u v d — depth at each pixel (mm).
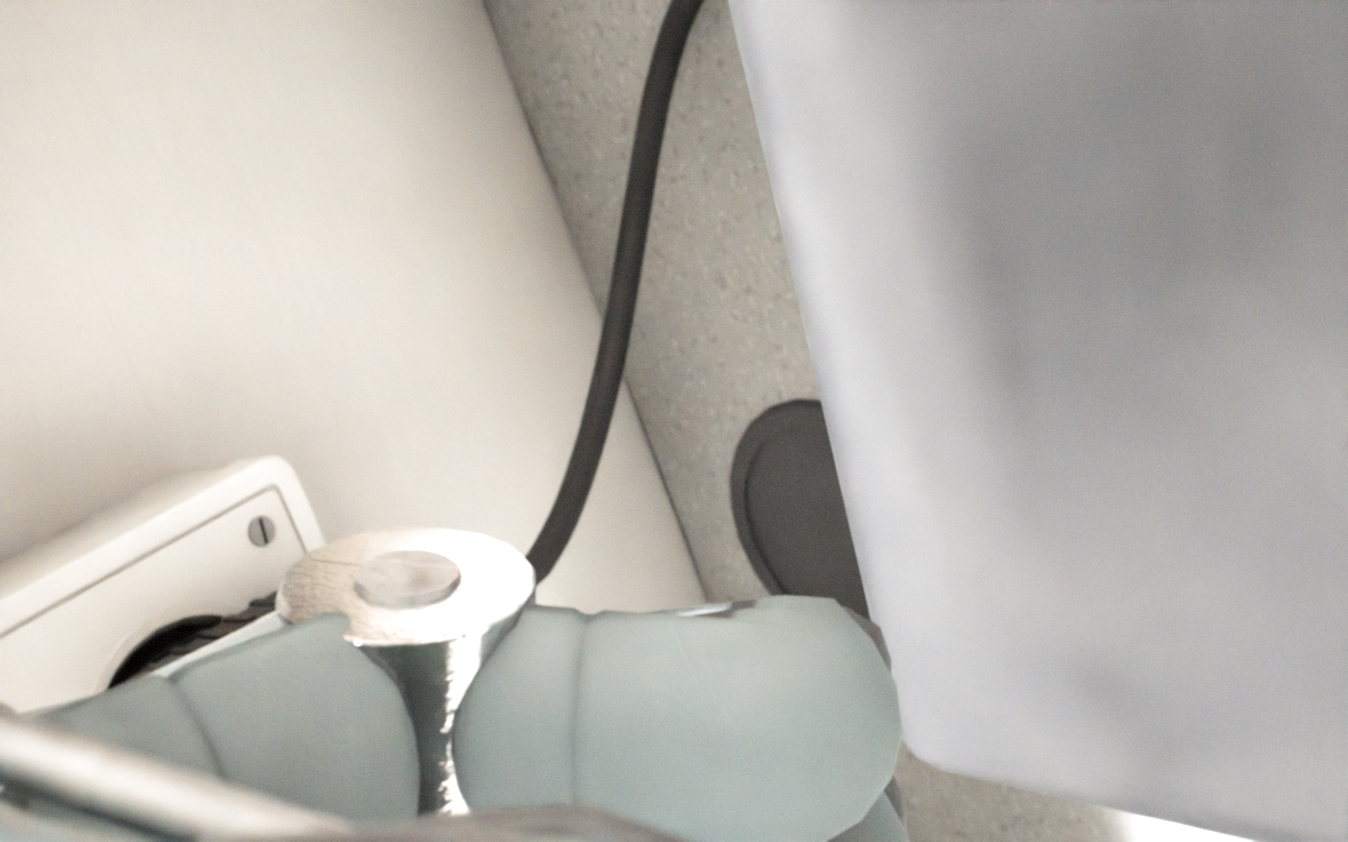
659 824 98
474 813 51
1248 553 183
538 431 424
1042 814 408
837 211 201
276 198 376
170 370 355
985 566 209
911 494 212
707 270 406
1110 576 197
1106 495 192
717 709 95
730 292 404
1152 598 194
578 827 50
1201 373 178
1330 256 163
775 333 400
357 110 393
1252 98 161
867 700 97
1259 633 186
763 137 206
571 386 433
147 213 353
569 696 96
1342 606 178
